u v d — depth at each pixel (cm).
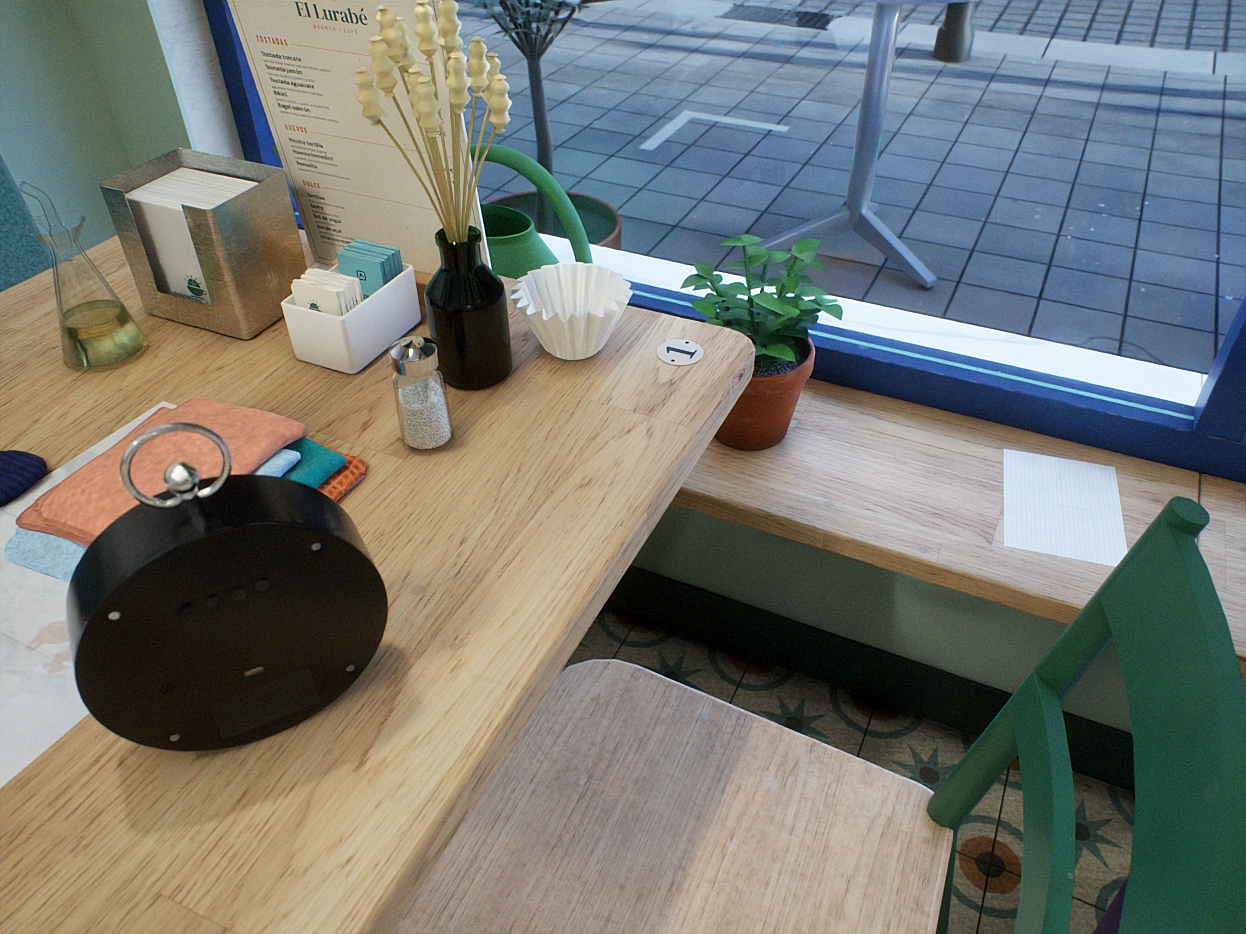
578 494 70.0
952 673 138.2
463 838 80.5
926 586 131.0
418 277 90.6
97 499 64.9
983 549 104.2
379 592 51.9
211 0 137.9
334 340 80.3
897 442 119.0
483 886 77.3
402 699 55.9
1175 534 57.5
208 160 88.4
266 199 83.8
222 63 143.7
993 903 123.3
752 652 153.5
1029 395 118.3
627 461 73.0
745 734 88.4
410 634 59.7
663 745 87.5
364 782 51.7
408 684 56.7
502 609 61.3
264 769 52.3
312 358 82.9
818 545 108.1
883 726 144.2
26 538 65.7
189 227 80.6
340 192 88.8
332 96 81.4
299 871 47.9
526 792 83.8
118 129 148.4
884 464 115.6
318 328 80.3
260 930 45.6
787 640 148.2
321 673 53.1
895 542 105.1
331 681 53.8
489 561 64.7
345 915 46.1
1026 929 57.2
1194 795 46.3
